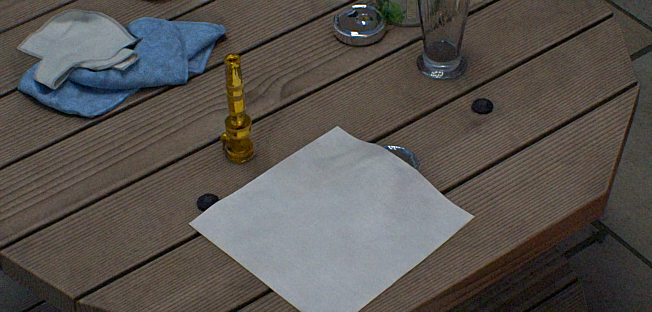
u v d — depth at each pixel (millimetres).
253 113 1789
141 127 1776
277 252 1612
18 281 1640
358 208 1655
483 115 1774
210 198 1671
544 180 1687
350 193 1669
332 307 1551
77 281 1591
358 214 1650
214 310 1554
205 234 1636
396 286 1572
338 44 1885
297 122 1775
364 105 1794
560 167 1702
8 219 1665
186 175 1711
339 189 1679
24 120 1792
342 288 1570
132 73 1805
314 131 1761
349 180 1681
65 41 1876
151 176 1711
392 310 1547
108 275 1596
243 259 1606
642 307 2271
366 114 1782
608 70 1831
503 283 2264
